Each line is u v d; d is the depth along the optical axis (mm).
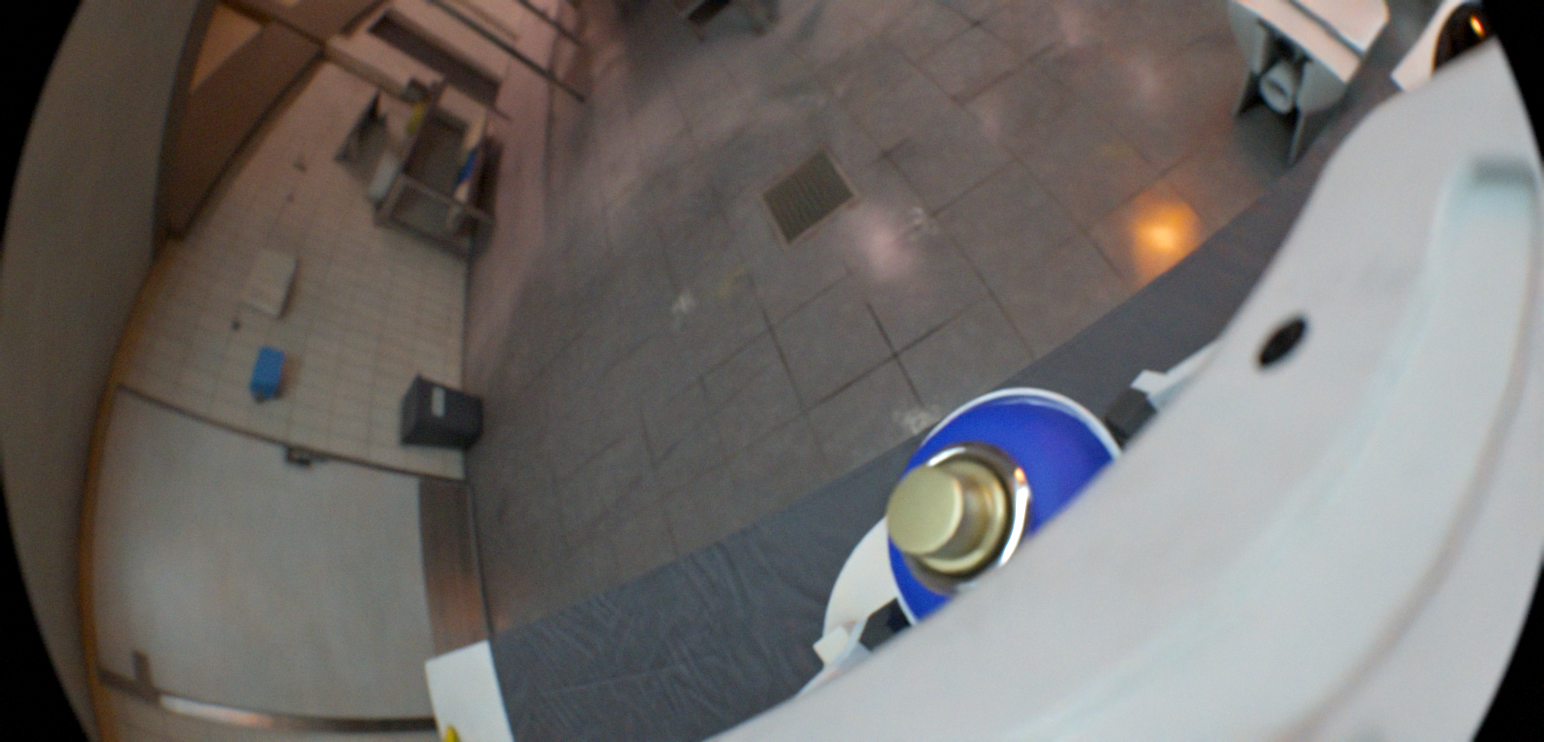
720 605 403
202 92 1233
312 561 1398
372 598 1578
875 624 106
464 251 3308
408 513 1995
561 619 515
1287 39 479
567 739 462
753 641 376
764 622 376
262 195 1815
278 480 1413
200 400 1171
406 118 3349
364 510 1778
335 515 1621
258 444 1378
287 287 1796
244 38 1634
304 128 2243
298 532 1400
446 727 638
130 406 704
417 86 3135
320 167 2332
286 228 1963
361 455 1976
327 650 1232
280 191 1963
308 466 1580
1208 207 881
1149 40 1029
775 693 351
